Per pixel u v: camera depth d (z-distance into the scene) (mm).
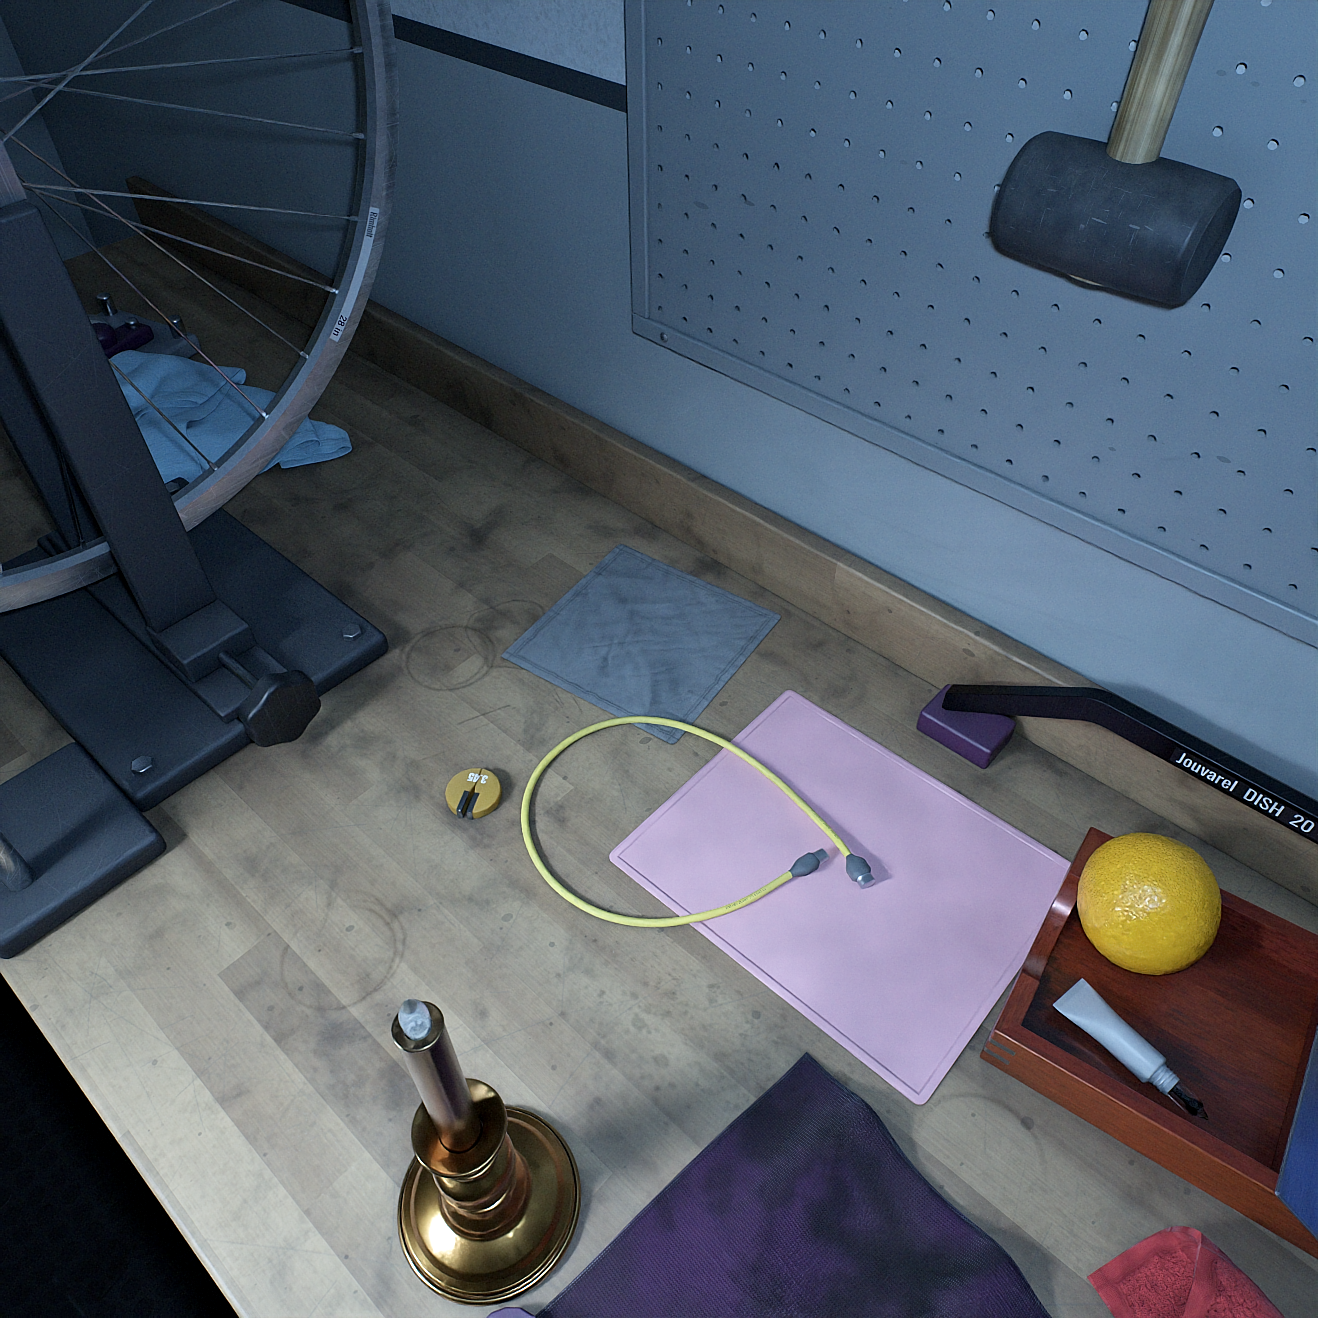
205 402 1051
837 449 763
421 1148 458
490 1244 514
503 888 680
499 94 802
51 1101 1466
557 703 792
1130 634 674
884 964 638
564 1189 541
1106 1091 547
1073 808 721
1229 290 505
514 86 786
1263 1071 580
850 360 689
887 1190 547
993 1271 508
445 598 875
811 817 710
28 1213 1365
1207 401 542
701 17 624
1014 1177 554
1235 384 527
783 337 718
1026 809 721
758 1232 526
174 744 738
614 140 746
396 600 874
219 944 653
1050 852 694
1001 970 635
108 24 1175
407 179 945
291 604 839
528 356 967
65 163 1496
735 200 682
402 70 866
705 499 867
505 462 1010
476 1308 514
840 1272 521
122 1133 573
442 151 888
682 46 644
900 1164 555
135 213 1420
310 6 904
